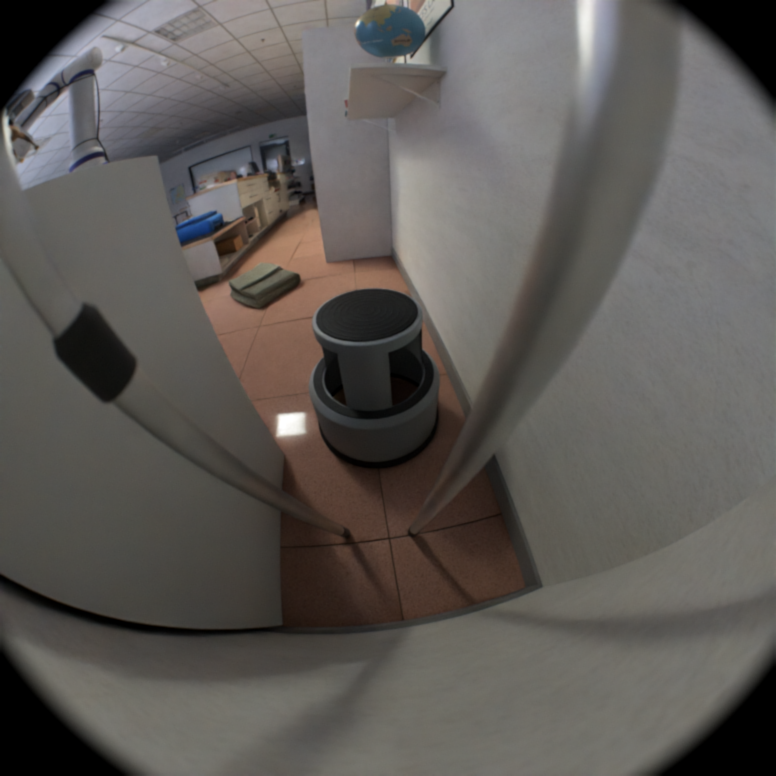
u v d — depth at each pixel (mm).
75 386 153
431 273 1152
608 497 311
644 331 236
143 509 227
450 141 626
